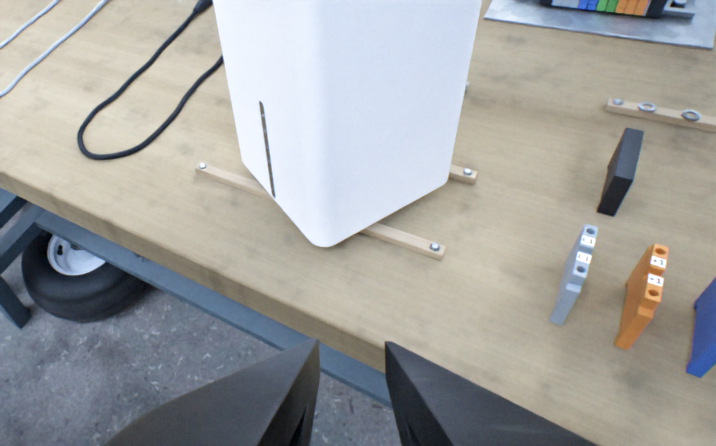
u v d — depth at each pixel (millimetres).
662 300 311
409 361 112
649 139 386
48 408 1182
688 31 444
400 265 361
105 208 452
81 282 1236
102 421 1138
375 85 287
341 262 371
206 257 397
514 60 468
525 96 438
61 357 1259
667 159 372
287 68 283
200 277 412
